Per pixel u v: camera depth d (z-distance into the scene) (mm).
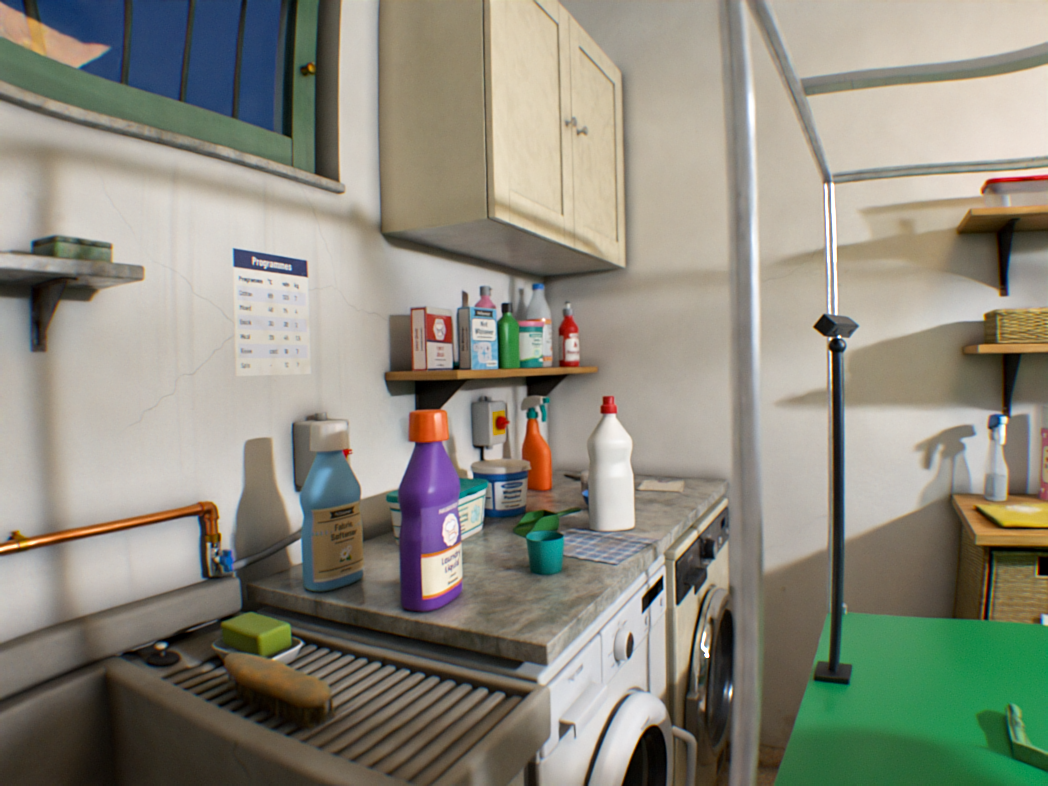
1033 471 1558
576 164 1691
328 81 1337
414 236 1480
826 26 1755
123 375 915
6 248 751
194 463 1025
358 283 1376
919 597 1700
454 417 1693
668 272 1995
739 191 516
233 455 1094
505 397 1939
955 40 1596
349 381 1348
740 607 521
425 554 928
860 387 1763
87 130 843
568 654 915
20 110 766
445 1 1348
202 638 953
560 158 1616
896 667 1057
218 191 1067
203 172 1039
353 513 1072
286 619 1046
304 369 1238
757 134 1863
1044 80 1511
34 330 784
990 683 948
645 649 1246
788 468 1855
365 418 1390
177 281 1000
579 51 1738
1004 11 1544
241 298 1111
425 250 1590
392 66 1415
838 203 1771
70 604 816
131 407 927
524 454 1851
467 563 1164
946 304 1655
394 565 1163
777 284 1853
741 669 522
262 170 1146
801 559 1845
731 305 517
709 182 1930
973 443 1633
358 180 1379
